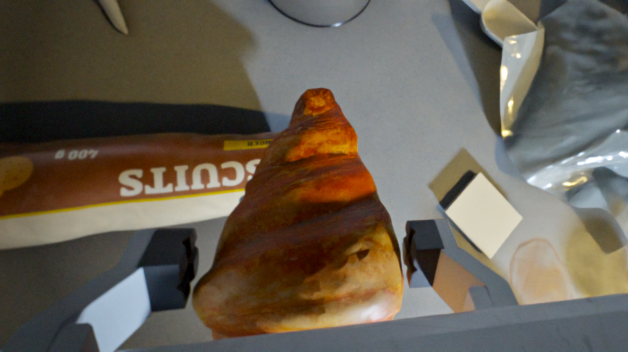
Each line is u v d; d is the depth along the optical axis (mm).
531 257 398
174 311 291
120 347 278
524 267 394
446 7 397
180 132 276
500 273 384
